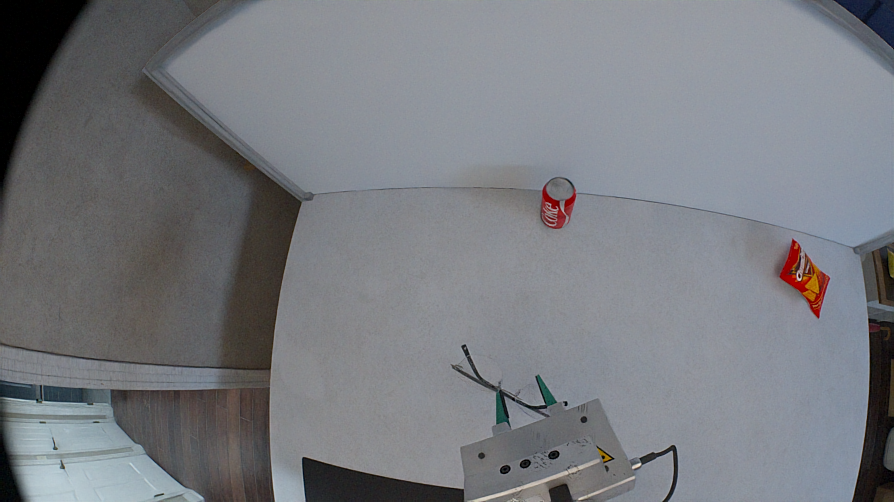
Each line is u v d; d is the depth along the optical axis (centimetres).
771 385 59.9
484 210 66.1
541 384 32.4
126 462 89.7
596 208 66.1
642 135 45.3
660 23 24.3
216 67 22.4
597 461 17.5
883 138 25.7
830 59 19.2
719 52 25.9
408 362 61.1
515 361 61.1
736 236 65.4
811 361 60.6
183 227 51.6
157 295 45.2
